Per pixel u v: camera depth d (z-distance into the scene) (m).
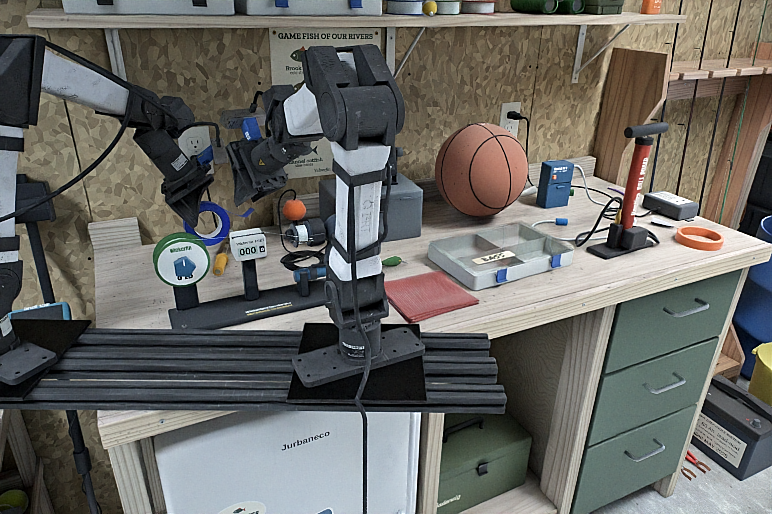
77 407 0.791
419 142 1.550
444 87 1.515
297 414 0.954
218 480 0.934
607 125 1.786
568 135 1.783
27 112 0.782
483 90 1.574
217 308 1.026
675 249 1.334
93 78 0.891
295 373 0.819
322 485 1.050
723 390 1.937
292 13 1.065
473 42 1.499
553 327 1.463
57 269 1.266
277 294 1.077
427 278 1.153
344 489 1.081
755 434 1.765
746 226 3.351
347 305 0.794
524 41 1.569
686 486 1.824
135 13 0.954
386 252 1.286
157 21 0.946
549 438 1.499
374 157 0.696
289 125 0.853
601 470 1.506
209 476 0.923
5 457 1.391
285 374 0.855
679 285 1.259
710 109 2.034
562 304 1.104
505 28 1.525
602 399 1.366
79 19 0.898
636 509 1.738
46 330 0.908
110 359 0.859
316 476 1.033
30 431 1.392
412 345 0.872
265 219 1.439
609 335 1.291
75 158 1.193
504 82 1.594
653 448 1.587
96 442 1.483
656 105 1.615
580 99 1.744
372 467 1.092
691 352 1.464
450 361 0.866
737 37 1.943
